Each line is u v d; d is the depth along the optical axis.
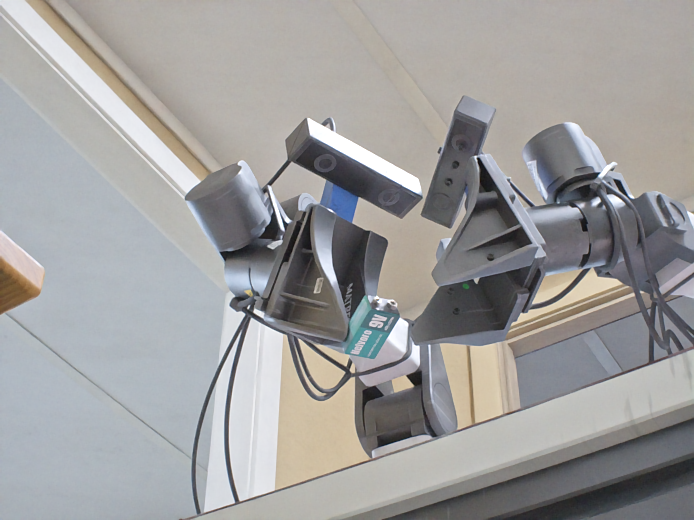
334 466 2.383
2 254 0.539
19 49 1.973
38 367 2.946
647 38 2.156
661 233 0.947
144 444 3.204
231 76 2.241
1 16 1.919
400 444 1.139
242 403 2.209
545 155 0.947
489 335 0.897
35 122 2.328
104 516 3.515
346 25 2.149
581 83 2.243
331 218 0.906
